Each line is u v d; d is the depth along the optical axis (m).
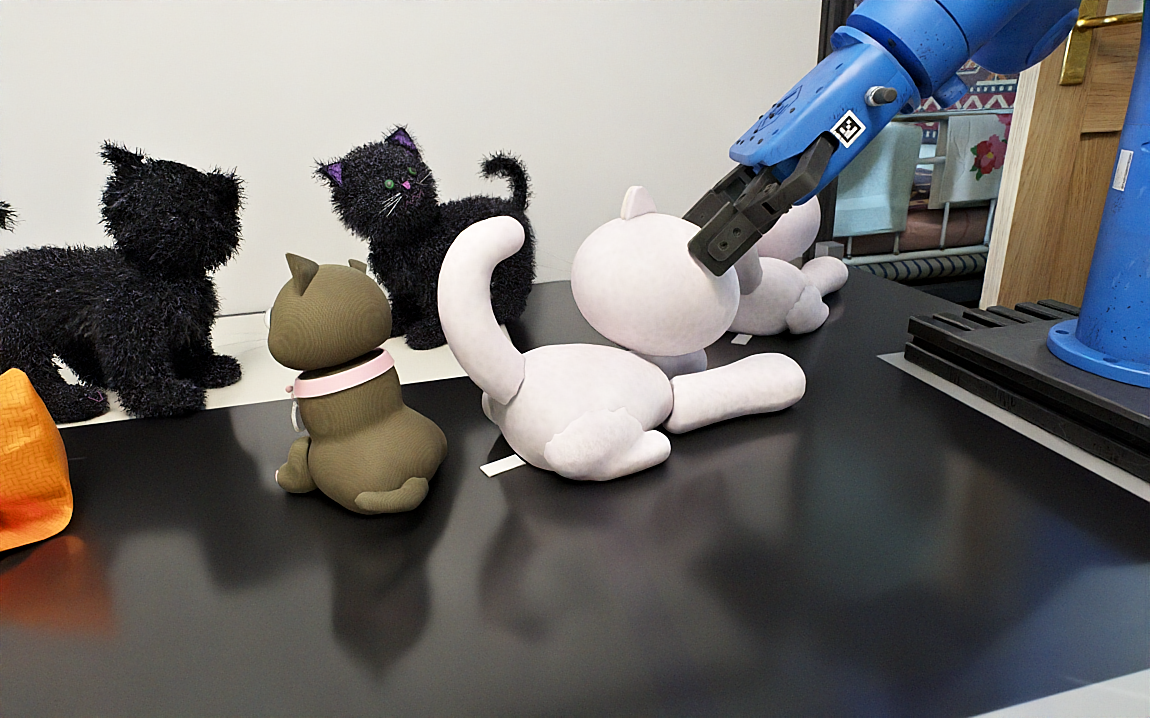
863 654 0.282
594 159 0.855
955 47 0.399
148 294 0.514
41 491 0.383
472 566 0.347
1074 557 0.334
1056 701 0.257
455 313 0.388
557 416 0.404
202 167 0.755
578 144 0.844
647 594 0.322
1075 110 1.110
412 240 0.642
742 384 0.475
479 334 0.393
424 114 0.790
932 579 0.323
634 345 0.467
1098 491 0.387
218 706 0.272
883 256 1.615
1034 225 1.171
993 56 0.463
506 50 0.788
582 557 0.350
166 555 0.368
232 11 0.712
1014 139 1.137
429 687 0.276
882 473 0.415
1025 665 0.274
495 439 0.479
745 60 0.858
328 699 0.273
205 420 0.531
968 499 0.385
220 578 0.347
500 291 0.727
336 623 0.313
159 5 0.696
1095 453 0.422
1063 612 0.300
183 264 0.521
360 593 0.332
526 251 0.727
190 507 0.412
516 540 0.367
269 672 0.287
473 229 0.389
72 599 0.337
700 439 0.466
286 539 0.377
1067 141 1.127
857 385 0.540
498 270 0.718
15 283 0.513
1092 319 0.445
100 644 0.307
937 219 1.714
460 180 0.825
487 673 0.281
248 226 0.786
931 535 0.355
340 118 0.771
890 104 0.400
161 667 0.292
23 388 0.379
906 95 0.401
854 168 1.511
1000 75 2.056
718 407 0.467
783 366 0.489
